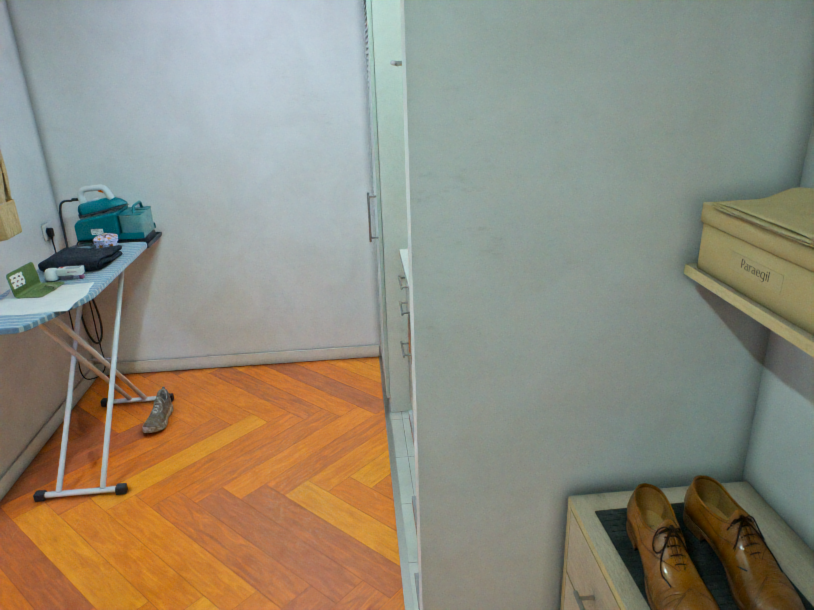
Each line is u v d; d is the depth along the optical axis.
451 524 1.389
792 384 1.227
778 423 1.277
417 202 1.120
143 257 3.633
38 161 3.324
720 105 1.107
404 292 3.129
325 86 3.386
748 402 1.342
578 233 1.169
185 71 3.298
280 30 3.268
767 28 1.067
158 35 3.226
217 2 3.196
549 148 1.106
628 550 1.207
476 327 1.220
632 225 1.173
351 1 3.249
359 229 3.688
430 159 1.095
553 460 1.351
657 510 1.247
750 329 1.277
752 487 1.373
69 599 2.270
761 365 1.311
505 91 1.065
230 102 3.372
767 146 1.141
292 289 3.785
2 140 3.000
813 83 1.108
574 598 1.369
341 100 3.419
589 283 1.208
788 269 0.924
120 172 3.451
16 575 2.385
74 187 3.459
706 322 1.262
